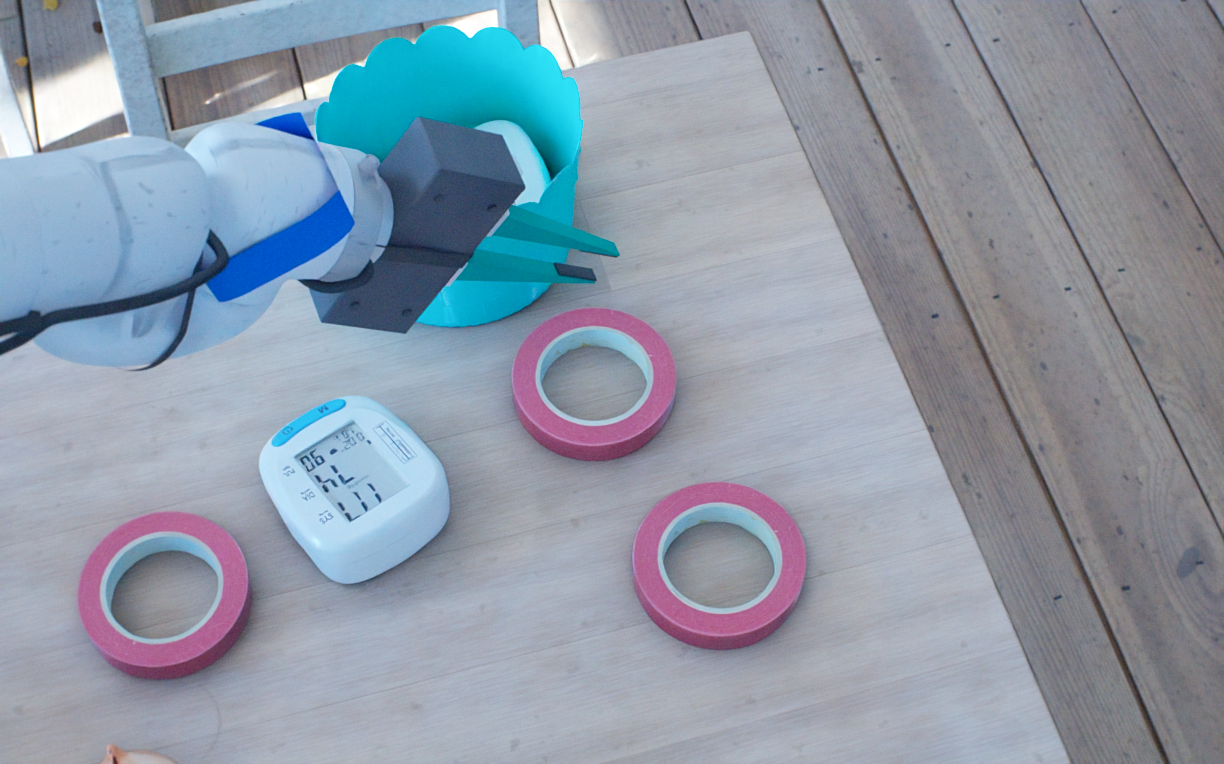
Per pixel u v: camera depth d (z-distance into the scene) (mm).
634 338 1404
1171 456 2263
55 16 2626
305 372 1409
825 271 1462
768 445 1380
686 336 1429
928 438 1384
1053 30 2626
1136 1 2660
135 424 1384
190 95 2548
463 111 1489
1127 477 2247
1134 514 2220
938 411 2293
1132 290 2392
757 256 1469
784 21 2627
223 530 1315
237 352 1418
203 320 1067
